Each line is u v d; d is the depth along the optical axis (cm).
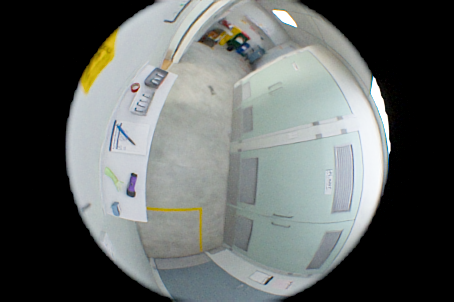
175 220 105.2
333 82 59.1
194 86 157.2
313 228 55.5
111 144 21.9
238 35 209.4
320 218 54.9
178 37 77.9
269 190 115.1
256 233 105.9
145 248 55.5
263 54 279.3
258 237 100.9
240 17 142.8
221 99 196.7
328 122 71.2
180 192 120.7
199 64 169.2
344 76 40.0
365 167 25.5
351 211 25.7
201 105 163.1
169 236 90.4
